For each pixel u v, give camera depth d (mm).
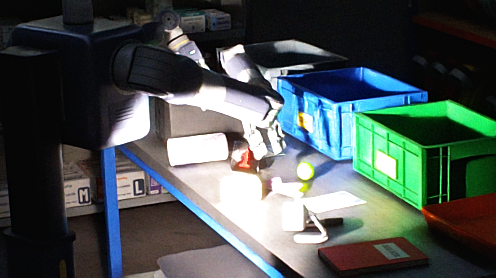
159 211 5997
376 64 6584
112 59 2886
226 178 3343
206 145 3666
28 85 2838
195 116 3856
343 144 3656
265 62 4481
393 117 3544
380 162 3386
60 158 2925
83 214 5702
